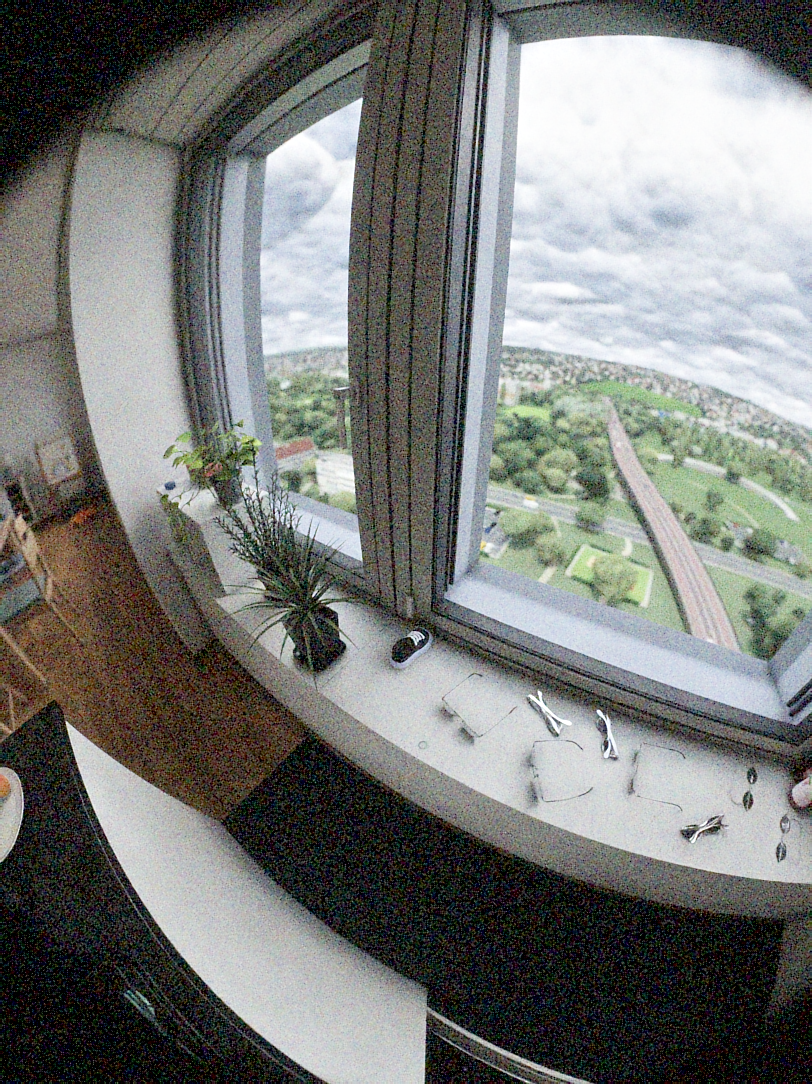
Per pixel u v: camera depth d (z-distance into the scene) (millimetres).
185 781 894
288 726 1239
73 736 342
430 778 715
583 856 578
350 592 1061
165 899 210
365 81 245
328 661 810
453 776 583
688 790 511
